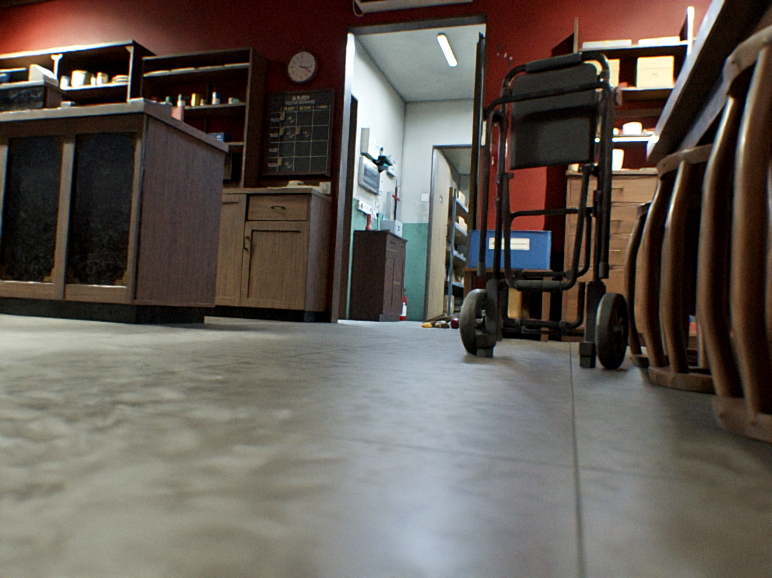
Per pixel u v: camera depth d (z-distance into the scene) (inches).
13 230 101.15
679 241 41.03
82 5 197.42
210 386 30.78
